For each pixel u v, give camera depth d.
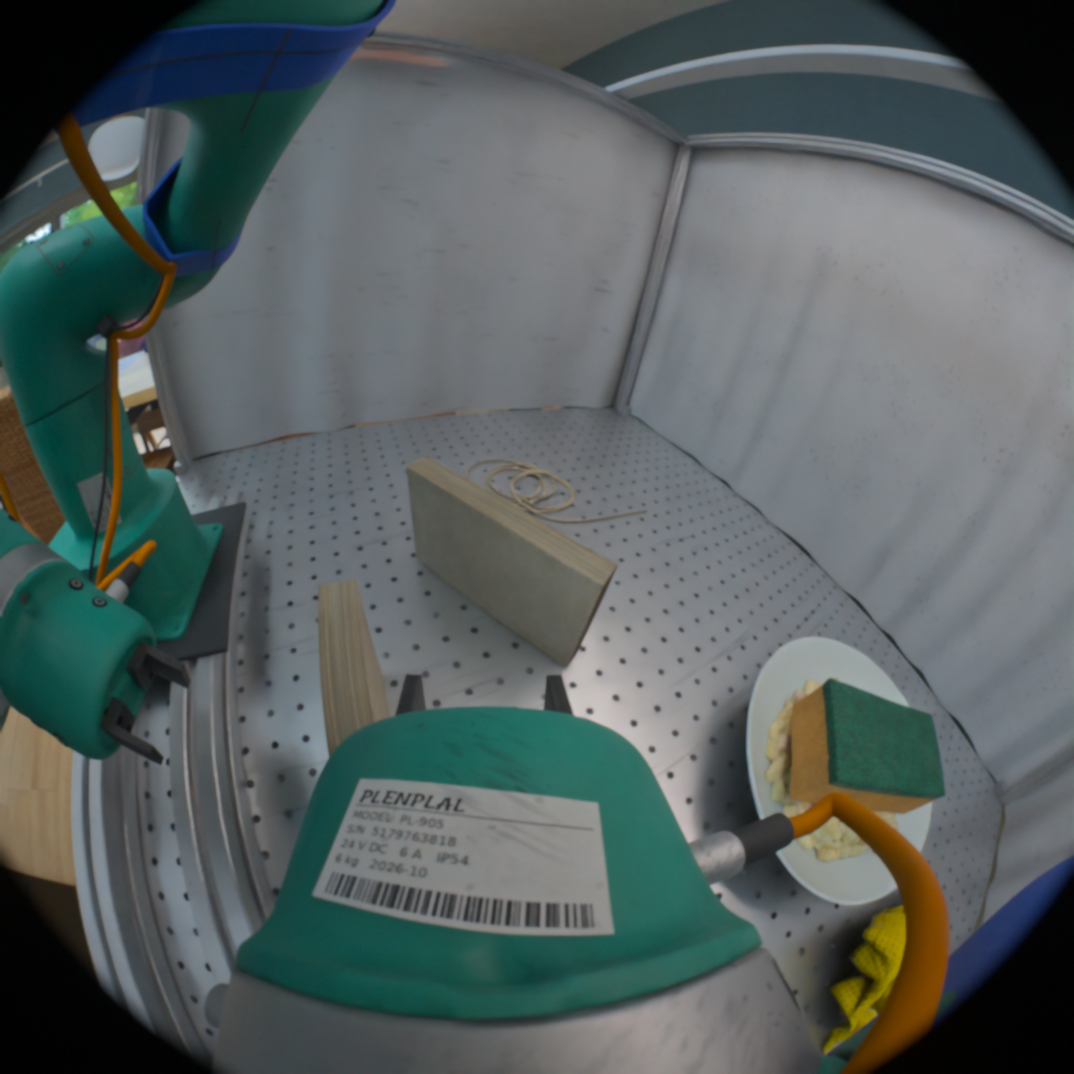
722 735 0.243
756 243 0.394
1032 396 0.121
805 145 0.219
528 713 0.064
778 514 0.504
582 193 0.425
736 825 0.183
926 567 0.297
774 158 0.284
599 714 0.250
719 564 0.412
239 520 0.268
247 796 0.144
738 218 0.395
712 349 0.543
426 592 0.315
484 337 0.551
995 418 0.179
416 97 0.224
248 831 0.121
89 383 0.085
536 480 0.482
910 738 0.145
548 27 0.589
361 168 0.273
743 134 0.281
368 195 0.308
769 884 0.142
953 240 0.137
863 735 0.151
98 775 0.074
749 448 0.534
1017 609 0.168
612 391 0.752
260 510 0.346
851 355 0.335
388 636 0.270
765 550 0.454
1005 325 0.125
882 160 0.148
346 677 0.137
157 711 0.154
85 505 0.104
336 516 0.364
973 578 0.233
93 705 0.051
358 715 0.126
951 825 0.129
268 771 0.163
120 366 0.721
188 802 0.101
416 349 0.500
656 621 0.330
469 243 0.425
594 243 0.500
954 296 0.174
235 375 0.371
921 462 0.285
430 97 0.231
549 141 0.343
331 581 0.298
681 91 0.643
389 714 0.218
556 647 0.271
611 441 0.624
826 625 0.356
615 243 0.516
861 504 0.379
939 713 0.248
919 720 0.156
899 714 0.162
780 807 0.179
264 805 0.144
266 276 0.314
